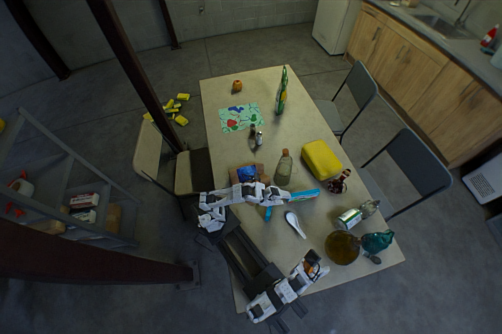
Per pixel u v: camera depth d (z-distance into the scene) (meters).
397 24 1.784
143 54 3.269
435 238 1.431
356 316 1.215
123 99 2.602
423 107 1.765
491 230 1.395
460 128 1.459
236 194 0.572
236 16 3.239
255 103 1.284
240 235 0.805
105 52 3.172
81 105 2.621
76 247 0.467
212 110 1.273
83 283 0.522
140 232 1.608
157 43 3.303
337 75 2.609
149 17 2.924
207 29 3.316
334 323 1.205
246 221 0.875
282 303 0.485
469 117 1.366
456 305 1.163
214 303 1.313
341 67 2.710
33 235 0.354
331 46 2.744
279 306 0.485
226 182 0.985
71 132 2.331
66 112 2.569
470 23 1.471
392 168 1.798
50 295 1.341
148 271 0.807
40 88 3.045
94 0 0.824
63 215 0.888
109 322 1.255
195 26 3.226
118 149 2.117
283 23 3.508
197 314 1.280
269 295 0.502
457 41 1.399
